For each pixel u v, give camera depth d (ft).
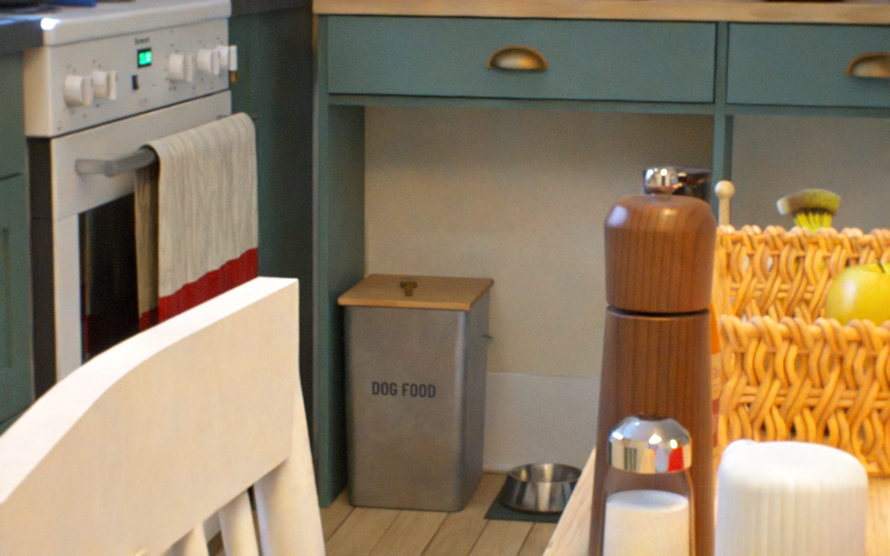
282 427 2.926
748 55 11.117
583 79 11.301
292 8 12.186
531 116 12.522
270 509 2.983
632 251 2.849
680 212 2.839
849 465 2.429
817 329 3.456
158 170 9.204
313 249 12.914
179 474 2.556
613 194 12.510
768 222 12.366
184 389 2.558
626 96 11.274
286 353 2.926
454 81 11.434
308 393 12.944
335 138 11.848
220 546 11.306
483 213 12.677
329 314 11.880
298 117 12.425
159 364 2.470
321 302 11.843
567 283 12.653
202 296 9.528
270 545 2.993
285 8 12.032
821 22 11.003
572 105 11.396
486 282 12.370
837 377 3.485
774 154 12.293
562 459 12.780
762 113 11.213
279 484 2.972
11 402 8.217
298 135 12.443
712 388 3.155
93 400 2.213
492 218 12.672
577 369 12.731
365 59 11.506
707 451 2.917
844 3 11.093
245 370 2.767
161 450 2.491
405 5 11.394
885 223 12.241
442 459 11.917
